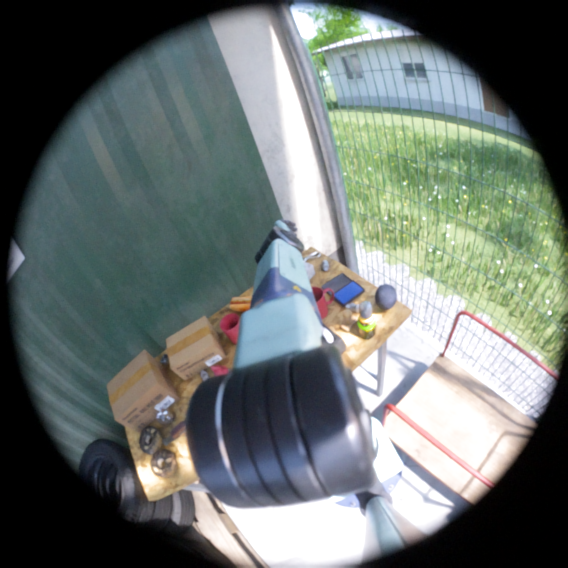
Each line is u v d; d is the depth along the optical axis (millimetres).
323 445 97
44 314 698
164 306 1095
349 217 1502
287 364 136
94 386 1003
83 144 556
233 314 951
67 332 811
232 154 949
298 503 103
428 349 1472
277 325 203
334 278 1058
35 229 559
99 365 977
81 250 737
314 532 872
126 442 1293
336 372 117
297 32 718
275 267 309
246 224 1147
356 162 3597
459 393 1040
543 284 1284
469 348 1352
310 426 102
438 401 1062
